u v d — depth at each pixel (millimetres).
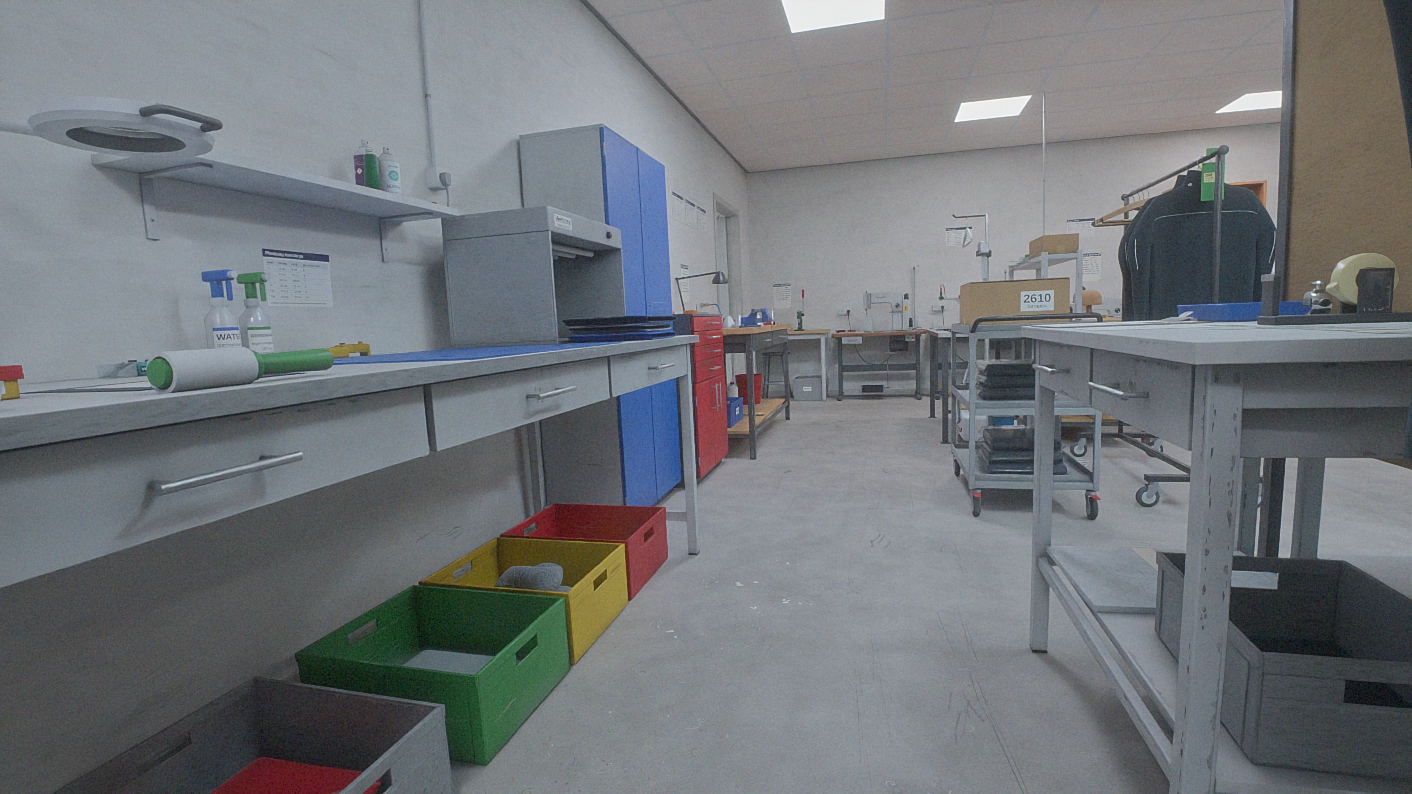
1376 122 1207
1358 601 1072
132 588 1311
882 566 2413
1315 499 1526
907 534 2749
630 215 2942
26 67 1139
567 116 3242
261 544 1603
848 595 2176
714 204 6071
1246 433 814
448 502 2317
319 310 1785
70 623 1202
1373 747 811
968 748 1375
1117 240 6725
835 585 2263
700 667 1763
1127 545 2488
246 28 1568
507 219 2046
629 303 2919
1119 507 2961
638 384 2010
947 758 1348
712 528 2956
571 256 2570
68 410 559
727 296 7189
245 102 1568
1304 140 1427
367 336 1956
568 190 2737
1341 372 751
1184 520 2735
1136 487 3268
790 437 5127
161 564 1369
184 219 1426
